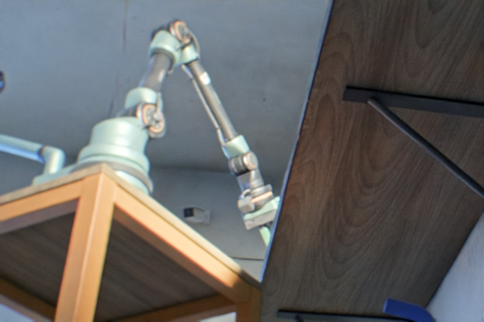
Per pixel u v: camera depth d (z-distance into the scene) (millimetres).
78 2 3979
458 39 1250
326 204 1584
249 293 1532
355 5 1188
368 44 1251
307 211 1600
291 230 1651
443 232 1680
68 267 1180
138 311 1613
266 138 4853
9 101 4512
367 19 1211
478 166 1507
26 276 1491
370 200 1579
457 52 1272
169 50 1799
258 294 1556
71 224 1364
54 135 4754
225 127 1909
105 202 1243
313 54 4320
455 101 1356
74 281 1162
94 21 4079
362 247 1713
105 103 4556
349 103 1356
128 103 1696
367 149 1454
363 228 1656
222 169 5073
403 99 1344
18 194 1305
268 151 4950
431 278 1828
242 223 4947
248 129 4781
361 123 1397
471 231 1689
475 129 1422
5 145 1684
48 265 1464
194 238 1421
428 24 1223
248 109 4643
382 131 1416
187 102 4576
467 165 1503
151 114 1659
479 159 1490
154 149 4892
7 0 3951
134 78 4409
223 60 4329
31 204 1284
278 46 4264
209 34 4179
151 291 1553
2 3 3965
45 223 1359
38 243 1406
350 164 1486
